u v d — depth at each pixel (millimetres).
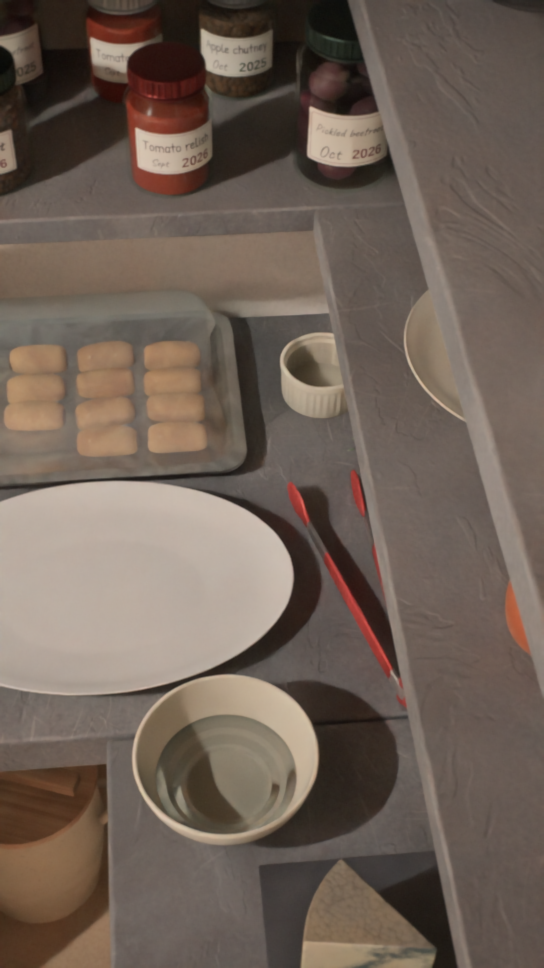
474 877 684
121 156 1113
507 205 655
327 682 1168
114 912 1023
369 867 1041
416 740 753
